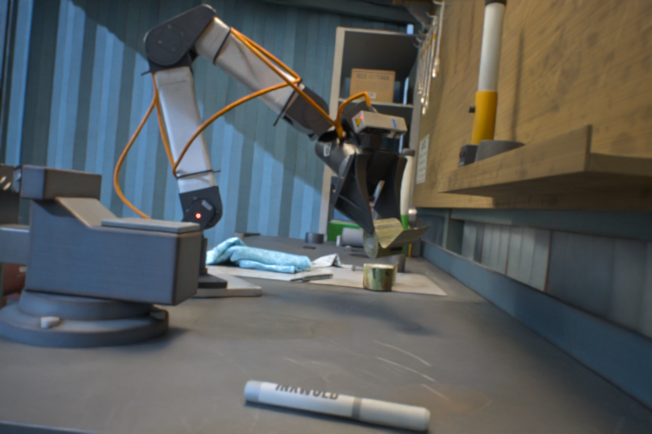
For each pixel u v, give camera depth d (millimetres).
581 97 652
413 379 508
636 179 414
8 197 607
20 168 525
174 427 356
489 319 848
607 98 583
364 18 3424
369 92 2489
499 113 1020
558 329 691
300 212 3476
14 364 444
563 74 716
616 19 576
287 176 3451
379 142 845
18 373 425
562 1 741
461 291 1139
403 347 625
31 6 3482
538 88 811
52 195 540
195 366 487
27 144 3490
